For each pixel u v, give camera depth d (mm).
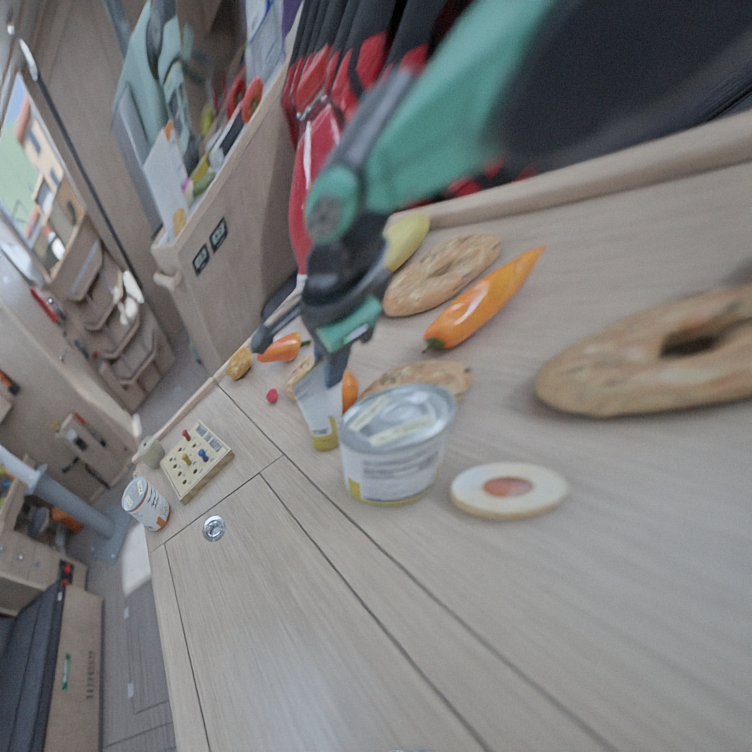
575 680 197
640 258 274
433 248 411
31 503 2491
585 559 214
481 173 596
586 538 218
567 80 106
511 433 265
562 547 221
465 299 310
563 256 308
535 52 107
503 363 294
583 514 223
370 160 152
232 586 385
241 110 947
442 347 327
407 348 366
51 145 2366
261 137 866
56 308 2343
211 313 1137
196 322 1308
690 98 516
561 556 220
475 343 318
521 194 351
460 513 260
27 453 2142
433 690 227
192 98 1996
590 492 226
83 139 2023
